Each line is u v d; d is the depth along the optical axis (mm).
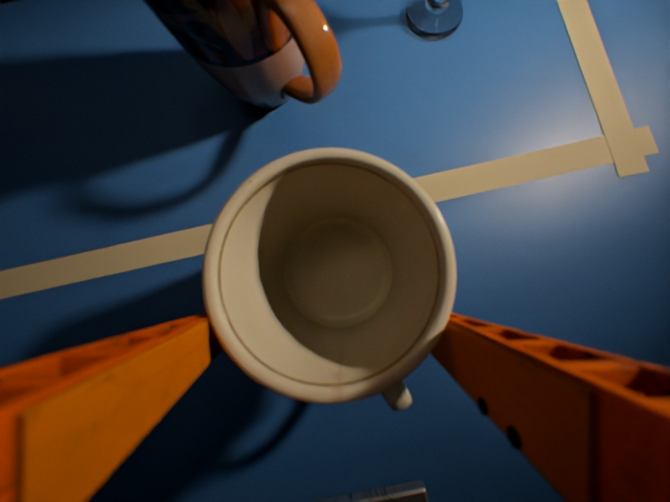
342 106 193
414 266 115
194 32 115
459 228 178
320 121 192
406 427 165
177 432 171
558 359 60
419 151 186
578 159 180
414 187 89
